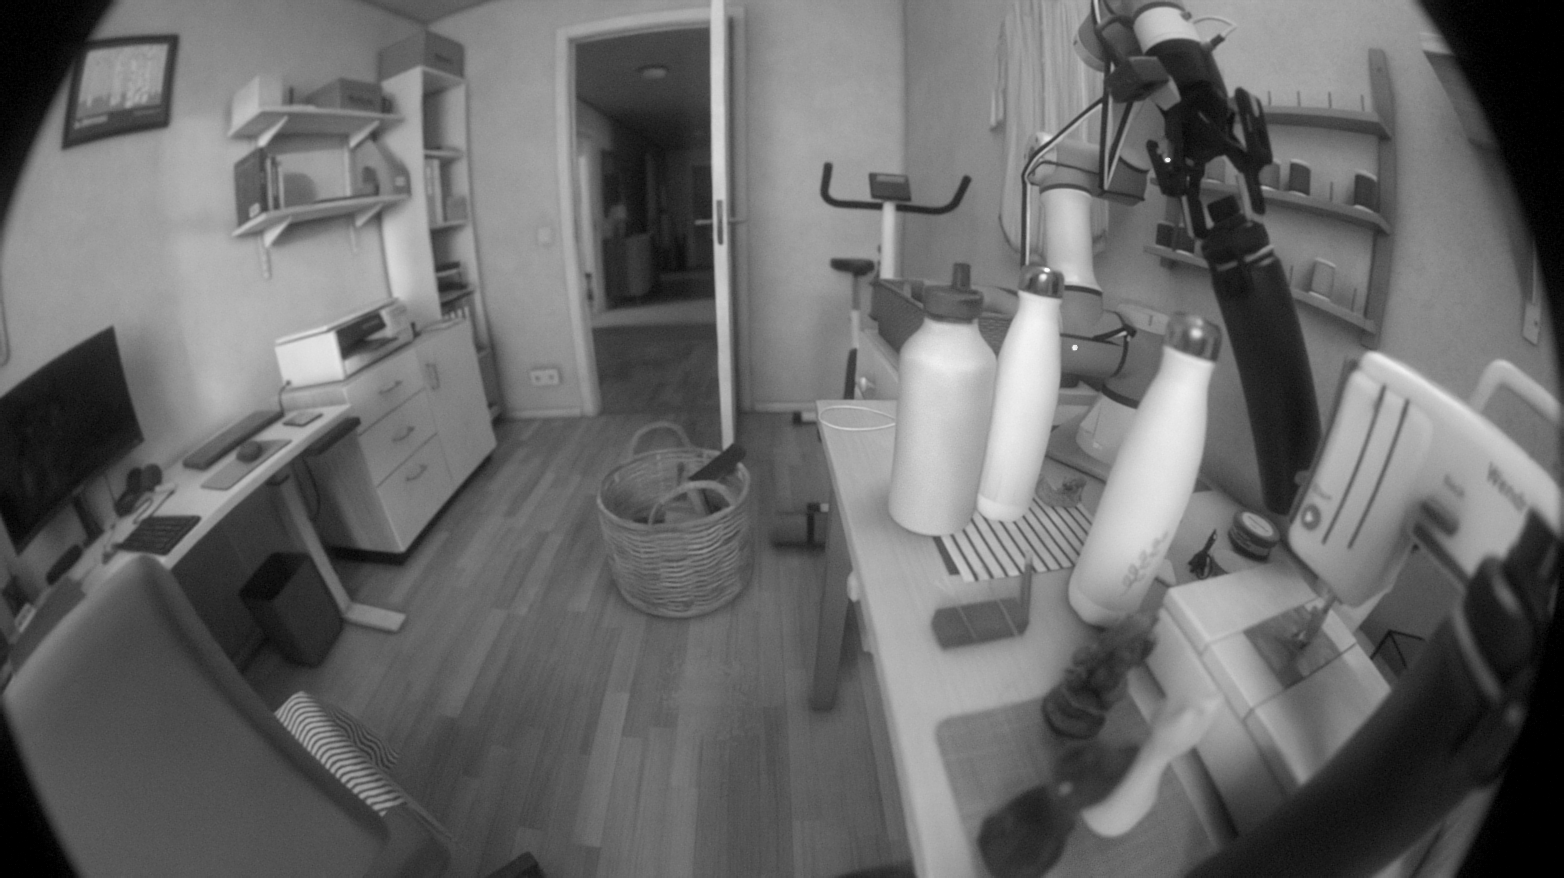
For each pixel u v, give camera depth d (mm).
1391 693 61
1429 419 83
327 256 1360
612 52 2676
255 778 150
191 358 765
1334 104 178
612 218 4961
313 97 942
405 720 941
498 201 2038
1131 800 176
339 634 1140
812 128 1941
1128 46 277
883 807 845
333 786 219
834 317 2397
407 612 1279
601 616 1342
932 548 448
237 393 991
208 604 816
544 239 2141
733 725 1042
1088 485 540
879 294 1093
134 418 492
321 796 201
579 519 1768
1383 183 153
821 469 2088
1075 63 628
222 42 424
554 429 2486
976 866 193
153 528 431
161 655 101
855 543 459
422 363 1547
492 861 681
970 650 337
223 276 845
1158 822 184
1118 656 224
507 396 2561
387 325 1381
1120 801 180
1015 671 315
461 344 1814
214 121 574
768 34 1702
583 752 953
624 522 1206
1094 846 185
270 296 1091
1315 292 295
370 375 1254
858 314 1984
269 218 866
